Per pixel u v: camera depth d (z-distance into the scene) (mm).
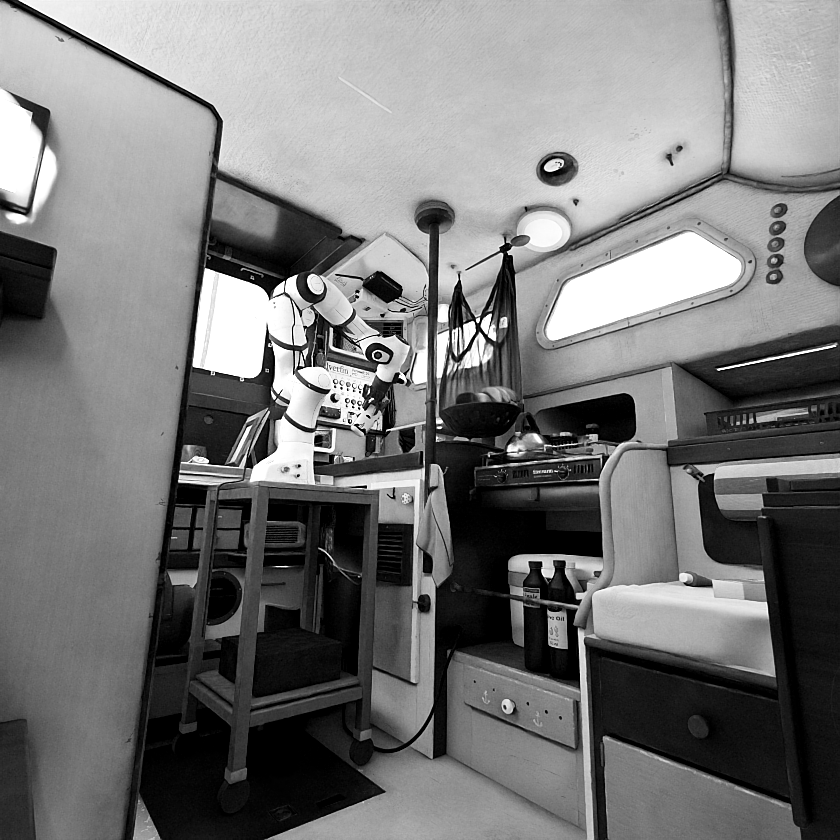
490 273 2056
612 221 1667
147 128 605
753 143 1297
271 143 1545
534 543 1853
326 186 1741
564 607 1242
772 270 1341
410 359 2536
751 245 1380
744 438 1247
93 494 514
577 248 1799
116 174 574
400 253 2037
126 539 526
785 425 1324
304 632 1554
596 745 979
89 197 552
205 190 640
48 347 507
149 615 530
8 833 285
